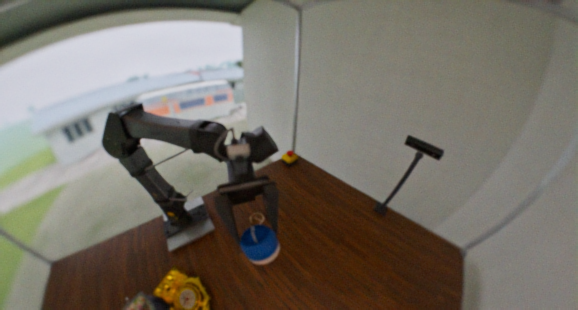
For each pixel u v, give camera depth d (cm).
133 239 27.1
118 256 19.5
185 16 116.9
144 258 23.3
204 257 30.0
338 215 46.2
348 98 93.6
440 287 14.0
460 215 42.0
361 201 51.3
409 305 13.9
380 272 25.2
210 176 181.4
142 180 22.9
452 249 22.2
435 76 45.2
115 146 16.6
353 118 96.4
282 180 63.9
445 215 54.0
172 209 30.1
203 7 122.9
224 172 191.4
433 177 60.0
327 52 90.5
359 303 18.8
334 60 89.3
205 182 169.8
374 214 44.7
